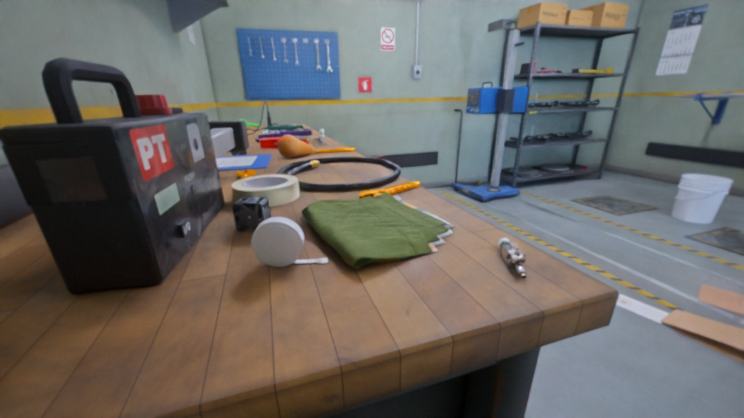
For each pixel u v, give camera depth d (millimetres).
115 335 233
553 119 4073
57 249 266
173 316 253
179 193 347
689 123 3600
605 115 4330
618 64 4097
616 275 1921
